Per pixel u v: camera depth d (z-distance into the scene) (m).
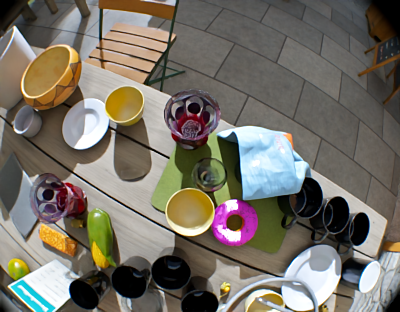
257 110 1.366
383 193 1.302
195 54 1.432
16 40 0.389
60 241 0.449
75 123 0.515
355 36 1.657
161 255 0.381
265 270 0.474
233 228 0.489
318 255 0.471
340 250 0.487
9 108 0.507
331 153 1.338
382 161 1.357
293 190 0.397
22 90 0.421
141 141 0.522
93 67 0.560
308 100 1.408
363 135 1.388
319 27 1.608
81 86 0.546
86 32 1.460
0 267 0.661
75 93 0.541
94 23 1.483
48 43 1.438
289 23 1.575
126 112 0.528
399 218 1.265
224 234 0.452
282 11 1.610
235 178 0.511
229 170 0.514
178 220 0.472
